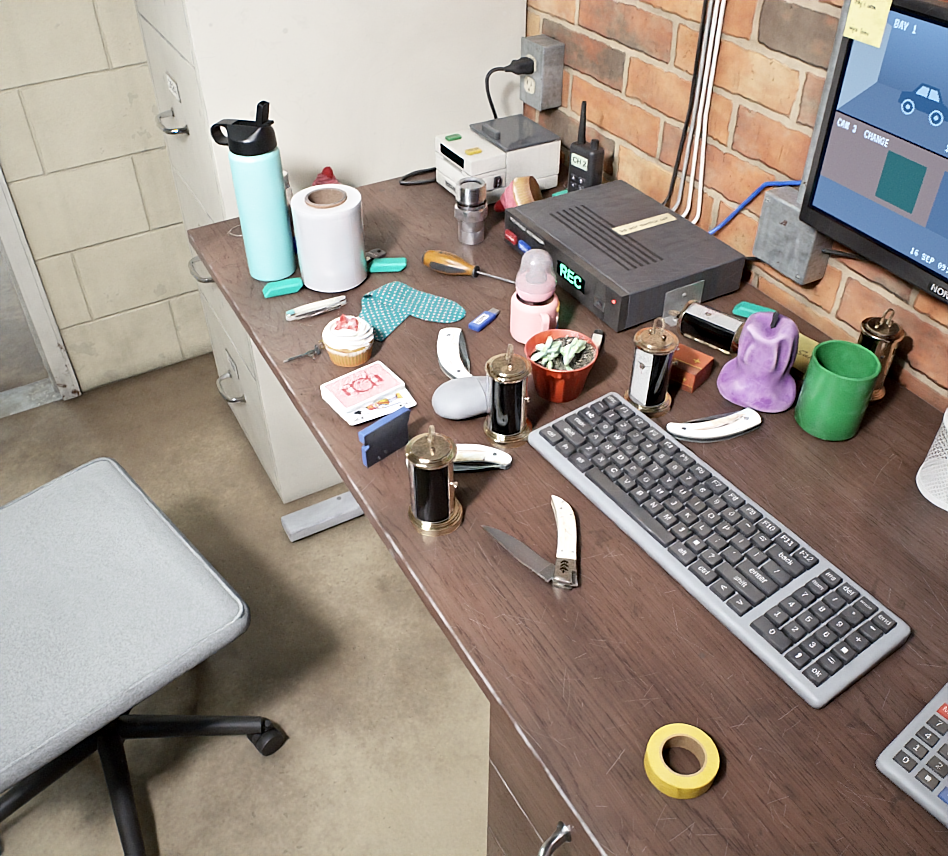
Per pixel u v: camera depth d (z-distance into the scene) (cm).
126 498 134.3
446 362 112.3
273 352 116.5
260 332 120.2
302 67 141.7
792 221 112.7
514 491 96.0
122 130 196.9
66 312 215.5
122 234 211.3
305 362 114.7
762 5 110.0
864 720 73.7
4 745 102.5
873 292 110.2
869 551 88.5
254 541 189.5
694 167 131.0
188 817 141.8
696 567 84.8
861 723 73.4
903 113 88.5
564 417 103.1
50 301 211.7
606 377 111.6
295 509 196.9
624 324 118.4
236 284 130.1
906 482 96.3
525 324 114.8
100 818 141.4
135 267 218.1
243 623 118.7
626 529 90.4
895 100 88.8
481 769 148.5
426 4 145.8
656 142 138.1
